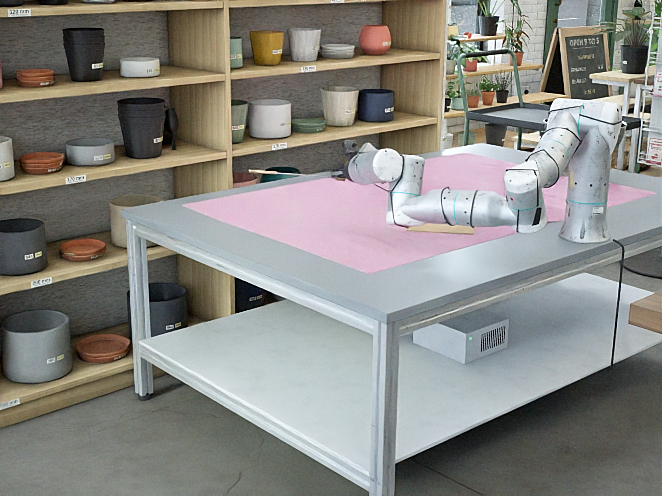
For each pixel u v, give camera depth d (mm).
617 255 3113
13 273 3314
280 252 2911
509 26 8460
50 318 3607
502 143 7573
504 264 2821
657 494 2976
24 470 3077
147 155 3567
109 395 3592
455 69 7635
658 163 4882
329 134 4058
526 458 3178
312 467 3111
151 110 3513
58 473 3062
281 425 2899
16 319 3567
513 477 3063
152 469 3090
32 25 3464
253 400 3027
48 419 3407
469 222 2851
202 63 3709
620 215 3347
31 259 3326
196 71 3681
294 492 2968
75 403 3521
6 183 3187
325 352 3388
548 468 3118
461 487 3004
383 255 2889
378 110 4314
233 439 3282
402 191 2948
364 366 3279
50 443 3244
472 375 3218
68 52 3351
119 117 3544
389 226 3187
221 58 3615
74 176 3296
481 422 2912
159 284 3925
